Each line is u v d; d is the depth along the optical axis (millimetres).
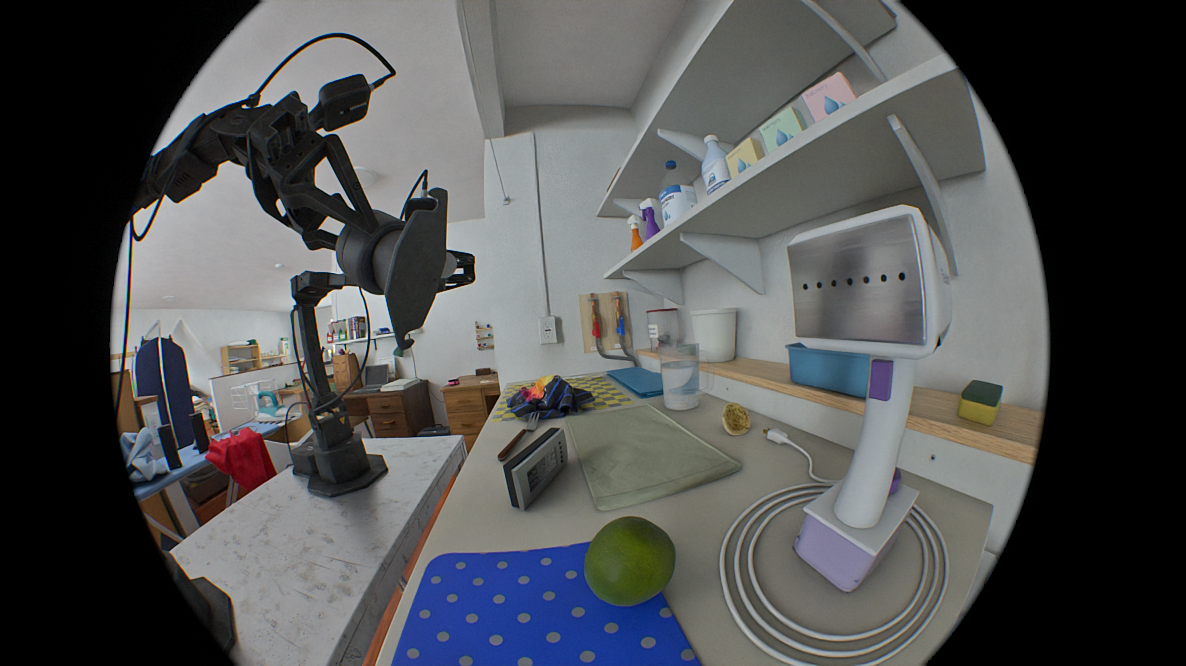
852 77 159
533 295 1164
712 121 487
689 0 391
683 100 424
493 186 1099
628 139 1177
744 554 177
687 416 559
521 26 558
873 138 123
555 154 1130
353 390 2080
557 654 109
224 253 1018
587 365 1221
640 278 1020
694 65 312
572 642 120
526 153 1108
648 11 491
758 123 455
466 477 384
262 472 471
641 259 842
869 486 104
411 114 915
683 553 201
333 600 131
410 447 609
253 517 184
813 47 159
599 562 150
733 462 329
